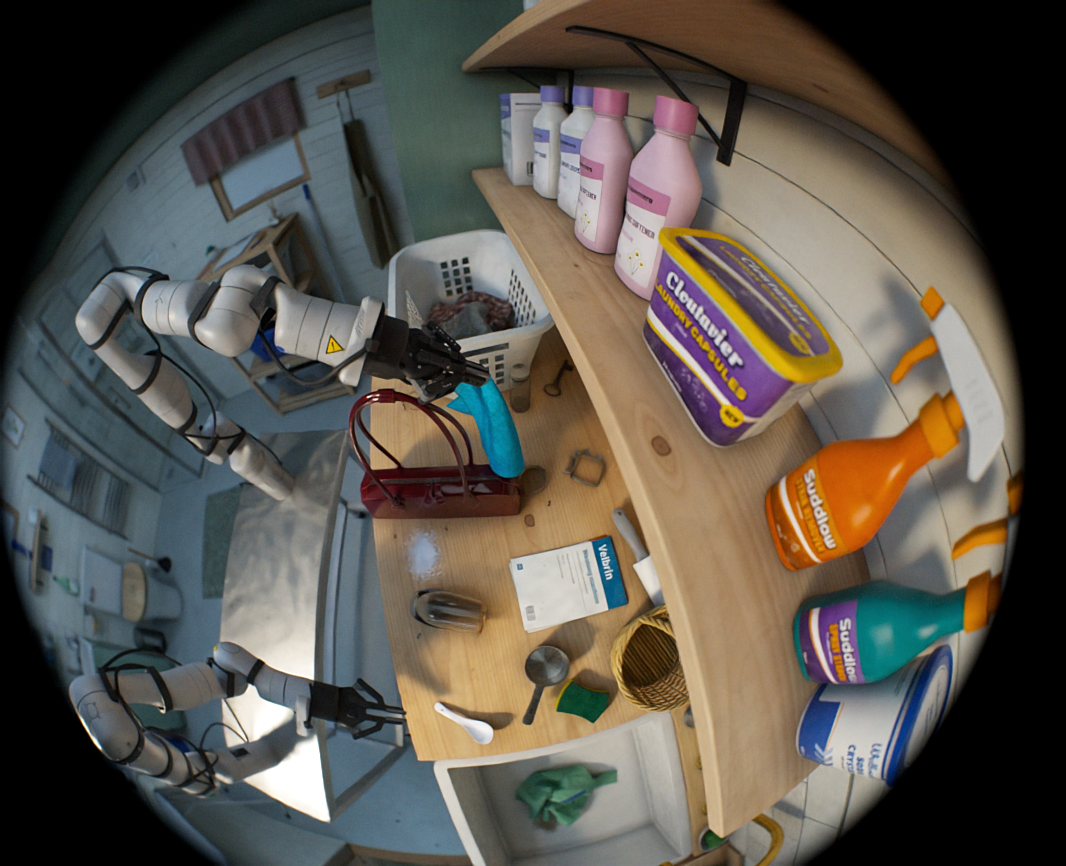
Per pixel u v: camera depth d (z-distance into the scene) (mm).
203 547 1464
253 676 315
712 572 196
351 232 1442
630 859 249
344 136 901
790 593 176
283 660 542
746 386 183
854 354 177
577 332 316
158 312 190
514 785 522
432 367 377
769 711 129
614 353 300
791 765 89
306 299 280
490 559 629
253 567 659
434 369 379
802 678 135
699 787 320
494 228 882
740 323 164
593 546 628
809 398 254
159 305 188
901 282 94
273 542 698
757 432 232
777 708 128
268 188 1028
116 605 733
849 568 173
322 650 601
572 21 91
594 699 456
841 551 128
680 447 248
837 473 134
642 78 254
